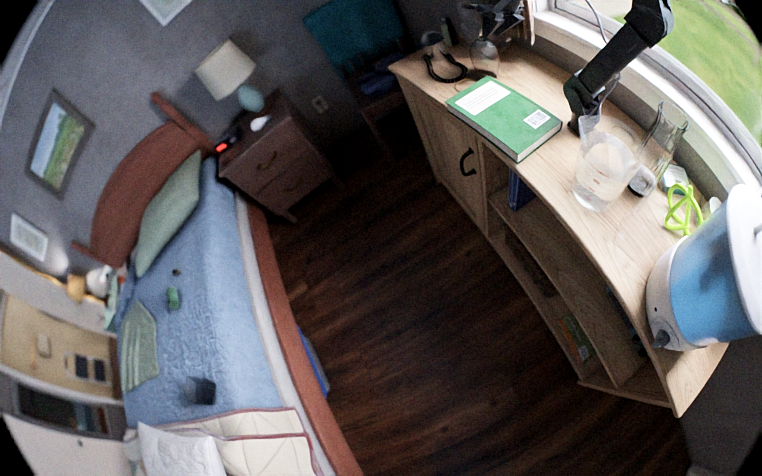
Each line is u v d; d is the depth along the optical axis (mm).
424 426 962
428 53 700
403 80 796
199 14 723
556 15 452
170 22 660
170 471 380
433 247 1272
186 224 1075
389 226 1398
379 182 1533
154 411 734
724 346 170
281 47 1099
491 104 538
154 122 1000
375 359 1156
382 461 940
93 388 1651
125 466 923
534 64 592
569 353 808
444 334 1100
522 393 883
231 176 1145
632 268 340
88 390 1542
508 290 1075
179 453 414
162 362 810
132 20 507
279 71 1206
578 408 758
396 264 1304
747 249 80
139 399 801
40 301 866
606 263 366
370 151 1657
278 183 1324
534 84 564
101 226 1103
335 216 1547
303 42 1132
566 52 502
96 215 1030
